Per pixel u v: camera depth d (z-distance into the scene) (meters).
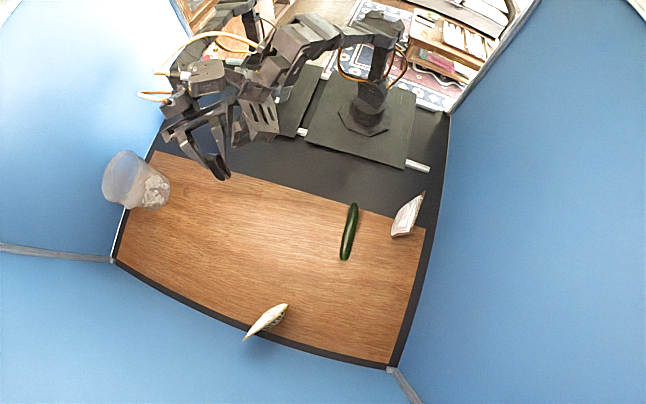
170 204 0.807
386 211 0.819
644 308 0.087
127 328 0.404
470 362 0.384
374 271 0.775
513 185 0.429
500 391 0.268
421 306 0.723
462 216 0.639
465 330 0.450
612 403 0.073
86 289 0.440
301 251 0.785
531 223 0.349
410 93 0.897
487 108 0.596
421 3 2.196
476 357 0.374
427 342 0.593
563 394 0.152
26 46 0.168
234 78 0.280
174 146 0.859
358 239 0.796
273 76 0.291
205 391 0.338
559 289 0.242
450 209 0.733
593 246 0.197
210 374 0.402
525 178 0.390
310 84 0.893
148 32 0.582
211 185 0.825
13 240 0.288
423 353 0.588
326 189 0.830
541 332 0.246
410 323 0.741
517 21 0.391
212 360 0.463
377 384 0.586
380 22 0.428
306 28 0.262
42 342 0.174
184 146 0.402
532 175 0.369
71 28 0.283
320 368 0.620
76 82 0.399
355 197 0.827
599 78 0.181
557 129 0.301
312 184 0.833
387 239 0.798
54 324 0.235
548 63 0.314
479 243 0.515
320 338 0.727
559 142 0.296
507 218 0.428
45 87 0.295
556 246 0.273
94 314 0.366
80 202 0.559
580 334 0.173
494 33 2.114
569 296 0.218
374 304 0.753
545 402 0.173
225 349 0.546
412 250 0.791
